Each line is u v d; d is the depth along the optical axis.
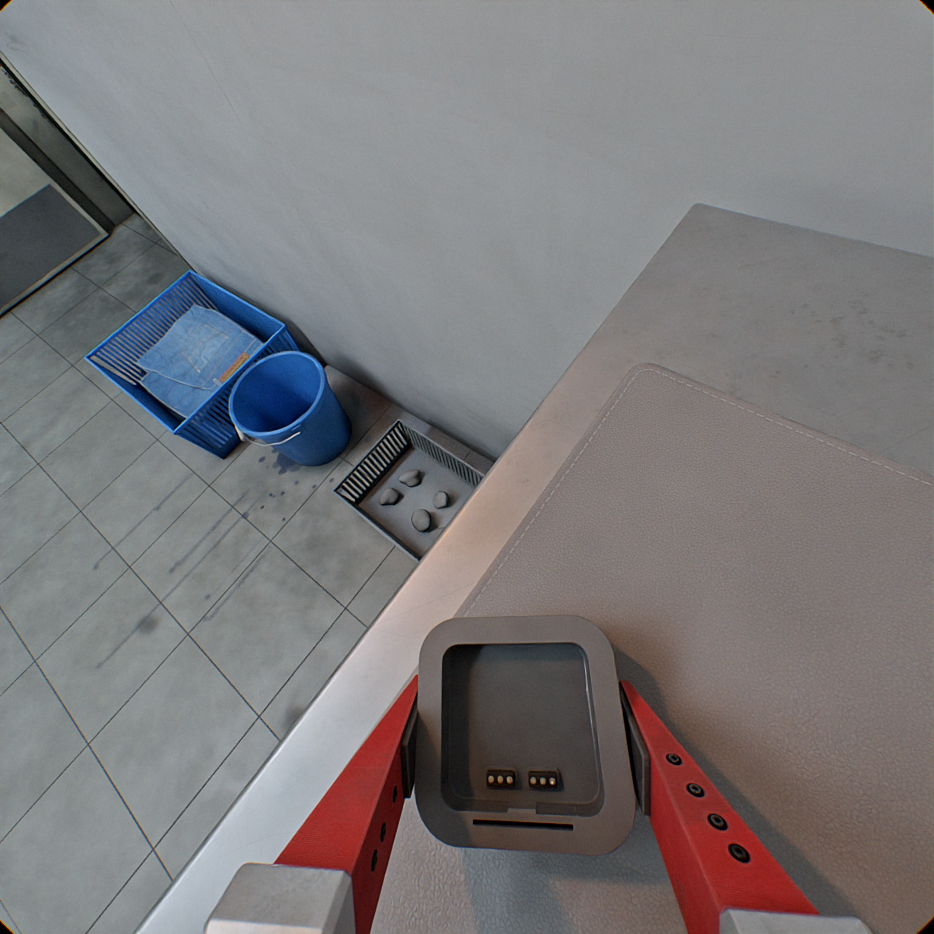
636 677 0.154
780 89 0.251
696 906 0.087
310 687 0.981
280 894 0.079
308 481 1.218
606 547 0.175
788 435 0.182
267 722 0.964
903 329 0.198
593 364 0.218
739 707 0.145
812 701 0.143
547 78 0.319
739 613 0.157
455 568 0.185
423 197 0.499
